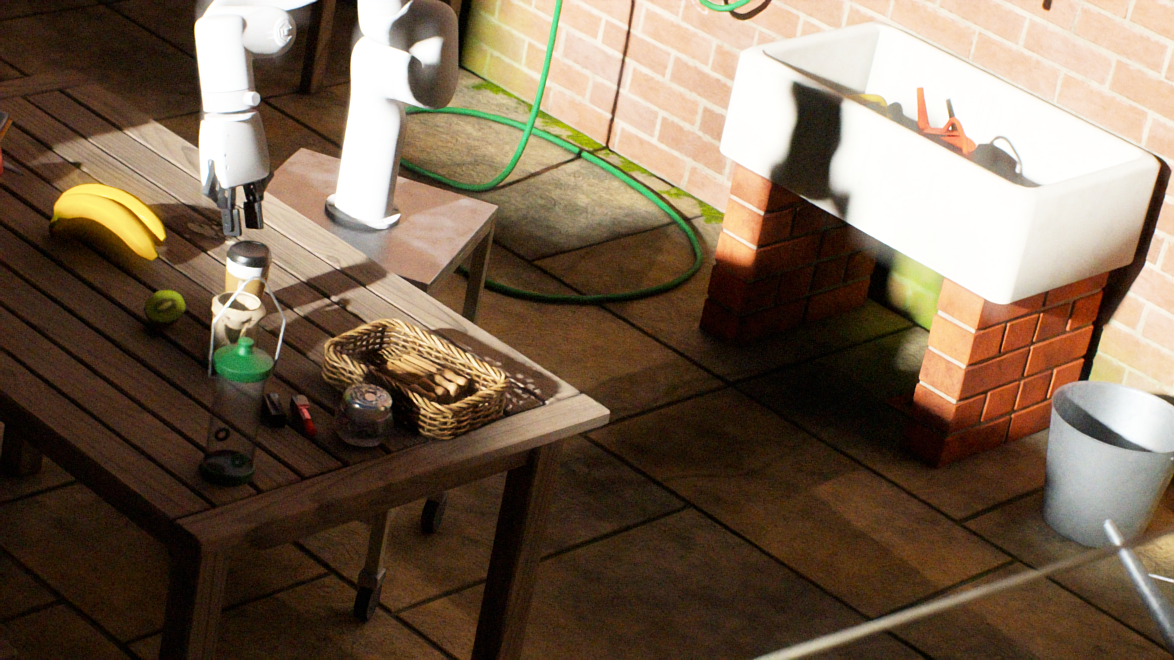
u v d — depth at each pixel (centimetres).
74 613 501.1
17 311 434.5
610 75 711.1
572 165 703.7
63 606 502.4
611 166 703.2
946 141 612.8
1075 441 576.2
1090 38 614.8
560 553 548.0
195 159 491.7
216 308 428.0
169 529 392.9
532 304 635.1
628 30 704.4
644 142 708.0
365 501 409.0
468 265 646.2
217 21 431.5
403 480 412.9
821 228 638.9
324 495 404.4
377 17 481.1
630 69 706.5
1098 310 627.3
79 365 423.5
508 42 732.5
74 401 415.1
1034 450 617.8
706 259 670.9
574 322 631.2
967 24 636.0
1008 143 624.1
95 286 445.9
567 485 569.5
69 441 404.7
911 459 604.3
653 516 565.3
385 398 416.8
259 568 523.9
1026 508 595.0
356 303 456.3
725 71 685.6
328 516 413.7
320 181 514.2
